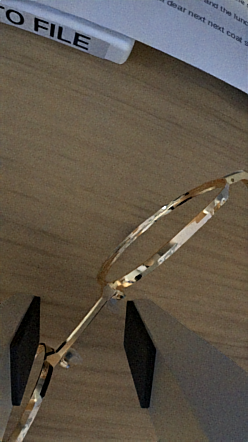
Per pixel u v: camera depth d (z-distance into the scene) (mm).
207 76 131
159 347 59
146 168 118
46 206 106
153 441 106
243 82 117
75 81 114
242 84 116
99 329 106
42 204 106
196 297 117
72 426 99
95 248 109
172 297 114
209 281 119
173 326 70
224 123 130
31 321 72
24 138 106
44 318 101
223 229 124
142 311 80
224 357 54
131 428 104
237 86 116
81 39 108
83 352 103
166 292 114
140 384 63
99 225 110
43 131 108
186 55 110
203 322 117
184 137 124
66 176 109
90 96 115
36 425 95
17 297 84
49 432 96
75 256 107
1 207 102
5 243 101
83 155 111
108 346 106
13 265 101
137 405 106
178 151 122
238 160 130
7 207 102
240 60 118
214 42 115
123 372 106
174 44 110
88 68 116
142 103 120
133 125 118
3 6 98
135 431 104
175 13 112
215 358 54
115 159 115
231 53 117
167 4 112
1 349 52
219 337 118
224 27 118
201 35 114
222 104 132
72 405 100
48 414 97
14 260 101
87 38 106
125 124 117
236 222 126
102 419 102
